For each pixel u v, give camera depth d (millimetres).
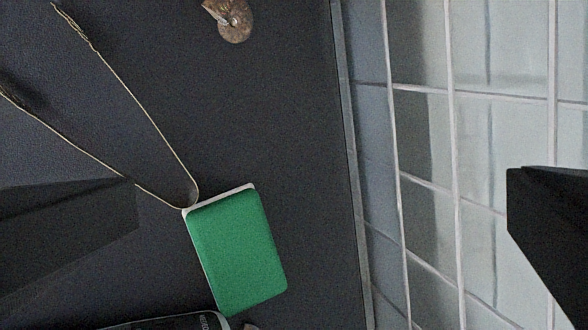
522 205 54
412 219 630
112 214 73
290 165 420
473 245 517
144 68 362
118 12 348
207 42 374
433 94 526
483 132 463
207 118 386
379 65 623
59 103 347
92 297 384
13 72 333
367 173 730
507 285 479
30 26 331
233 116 393
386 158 661
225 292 394
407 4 535
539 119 395
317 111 420
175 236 397
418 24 524
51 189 64
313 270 452
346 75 573
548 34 289
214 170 397
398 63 579
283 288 413
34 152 348
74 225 65
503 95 344
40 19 332
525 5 383
